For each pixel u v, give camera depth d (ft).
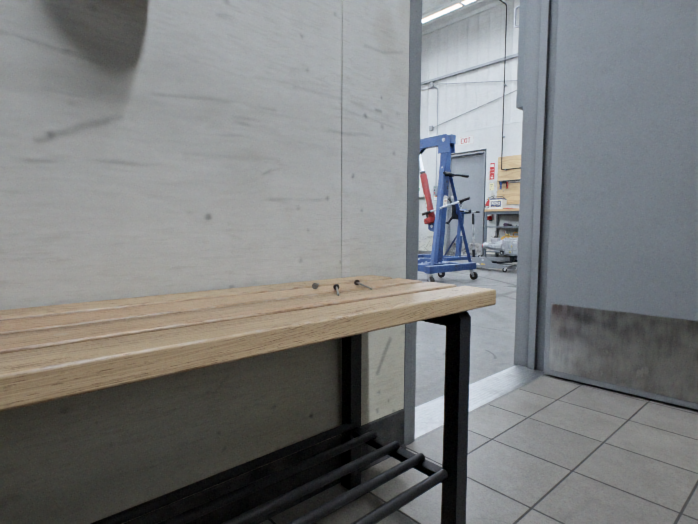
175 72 2.243
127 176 2.122
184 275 2.339
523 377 5.381
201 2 2.309
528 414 4.330
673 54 4.382
